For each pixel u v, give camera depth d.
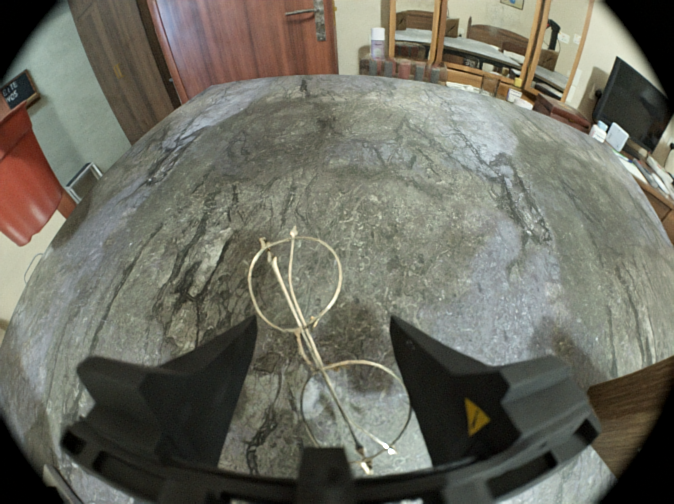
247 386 0.156
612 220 0.217
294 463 0.123
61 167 1.231
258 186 0.280
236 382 0.091
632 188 0.263
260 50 0.800
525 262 0.196
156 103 1.436
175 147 0.378
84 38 0.851
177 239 0.243
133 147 0.426
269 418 0.142
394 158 0.296
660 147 0.408
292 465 0.122
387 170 0.282
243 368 0.098
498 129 0.350
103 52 1.007
